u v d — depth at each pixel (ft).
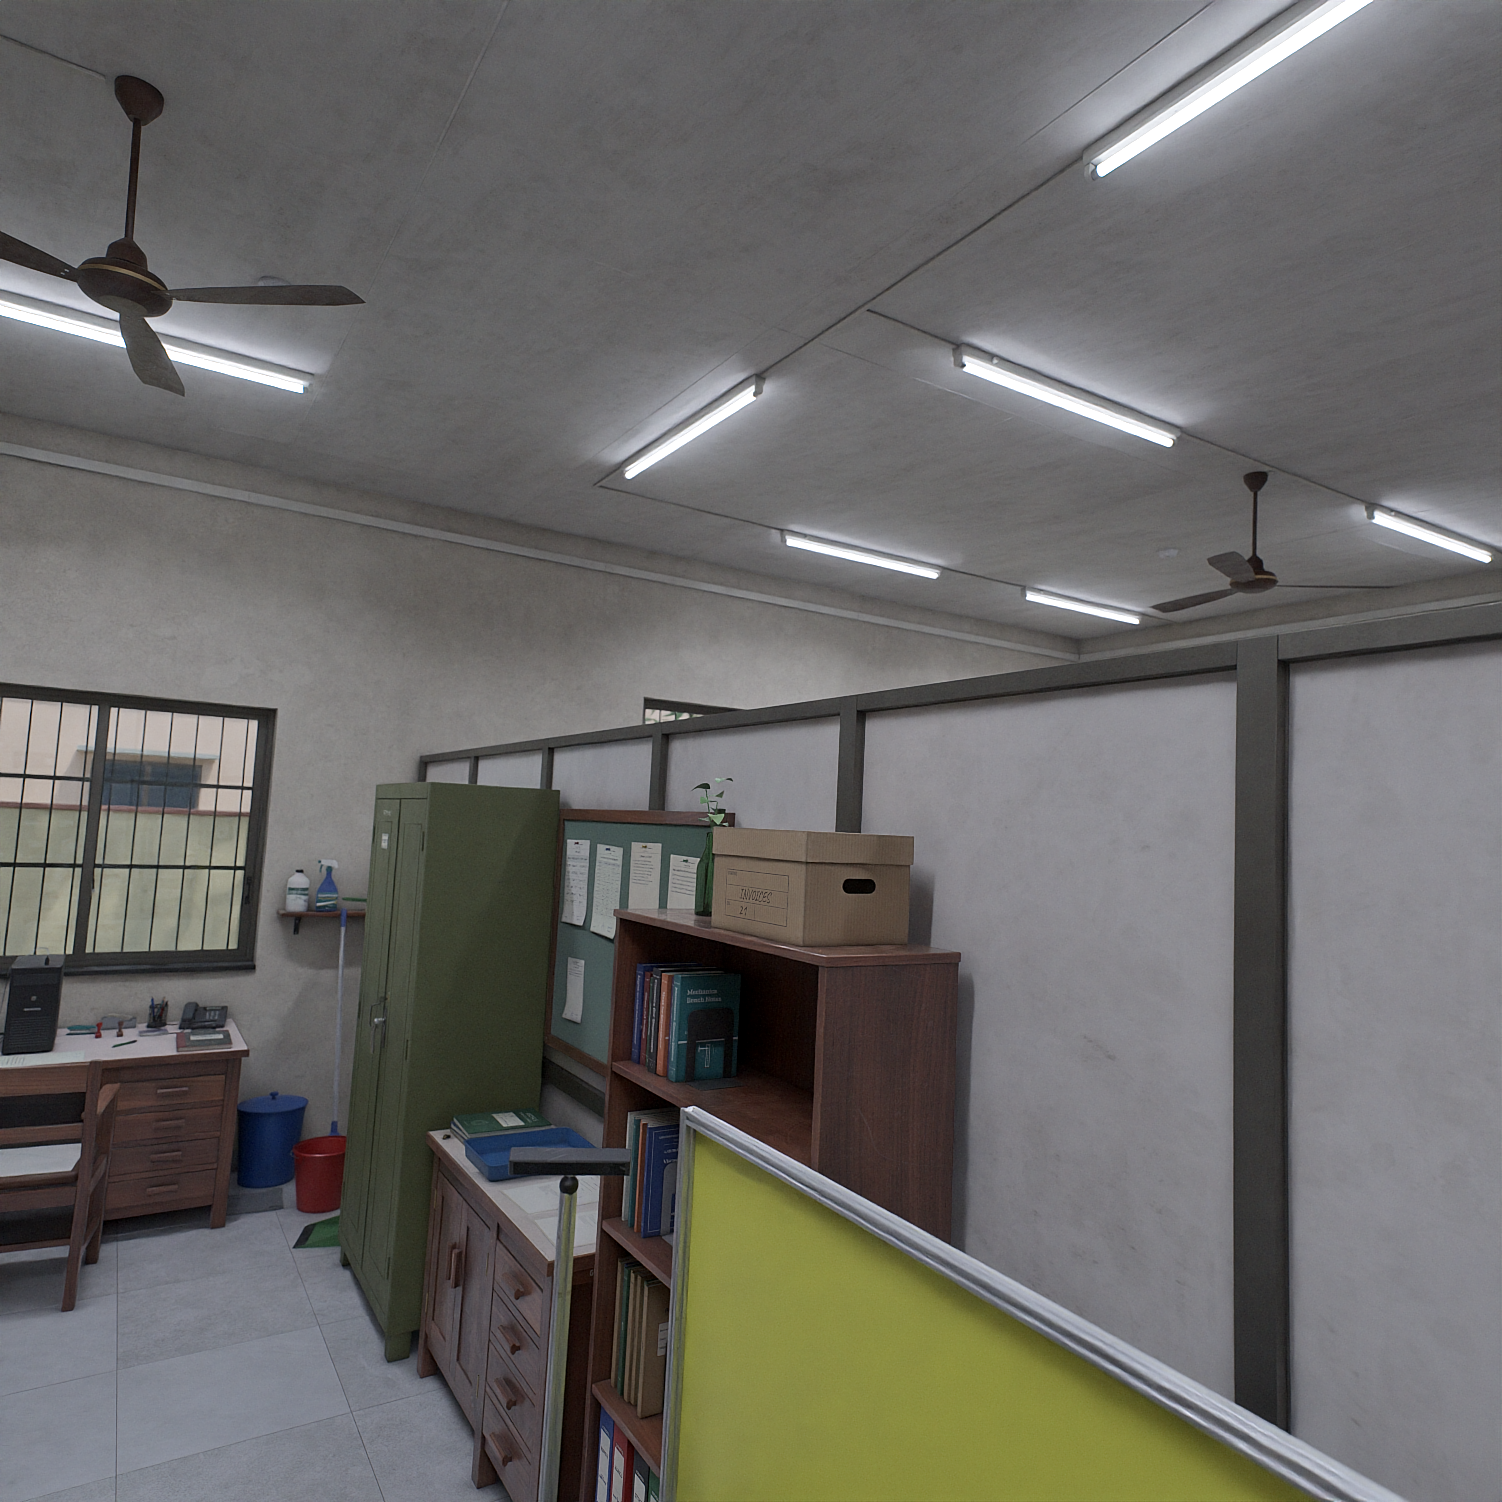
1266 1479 2.621
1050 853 6.046
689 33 7.515
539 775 13.568
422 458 16.616
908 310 11.200
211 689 17.015
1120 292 10.668
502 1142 10.809
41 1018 14.204
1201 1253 5.056
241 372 13.232
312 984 17.657
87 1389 10.647
